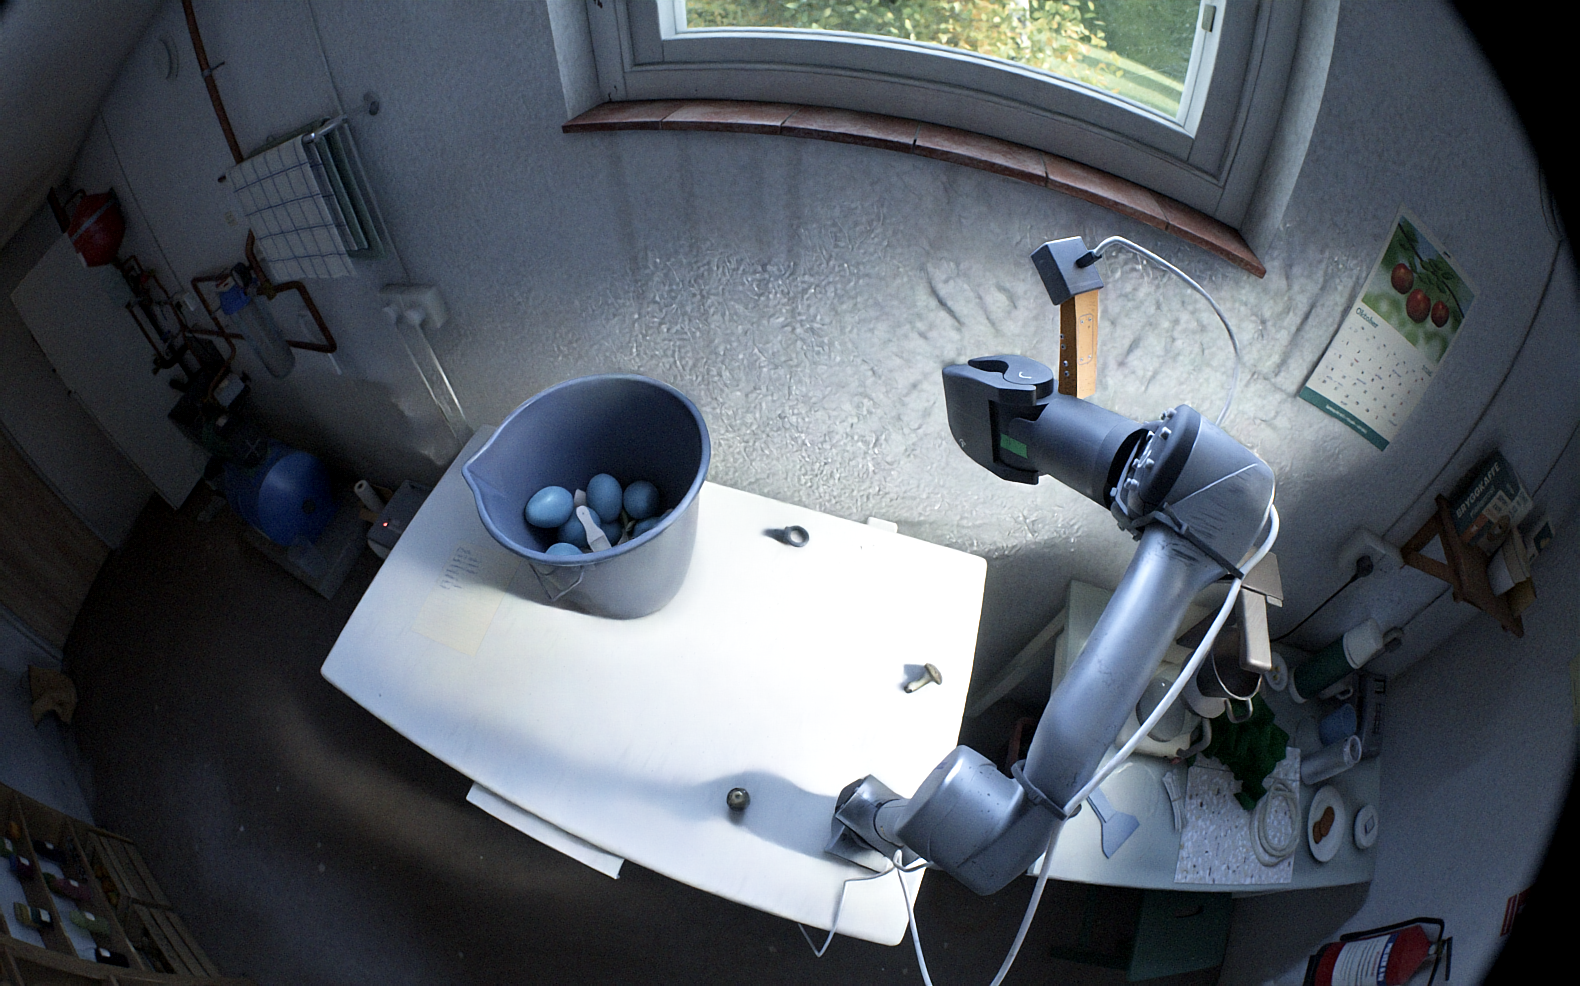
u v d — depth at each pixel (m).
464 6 0.474
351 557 1.931
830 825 0.662
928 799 0.259
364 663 0.816
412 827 1.385
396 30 0.508
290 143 0.554
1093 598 0.934
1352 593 0.619
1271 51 0.232
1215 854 0.607
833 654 0.802
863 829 0.548
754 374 0.887
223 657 1.707
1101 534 0.854
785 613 0.845
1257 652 0.524
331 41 0.521
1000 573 1.056
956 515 0.973
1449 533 0.325
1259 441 0.559
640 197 0.684
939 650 0.792
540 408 0.761
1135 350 0.576
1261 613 0.554
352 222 0.764
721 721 0.755
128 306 1.421
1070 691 0.218
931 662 0.783
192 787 1.358
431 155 0.702
